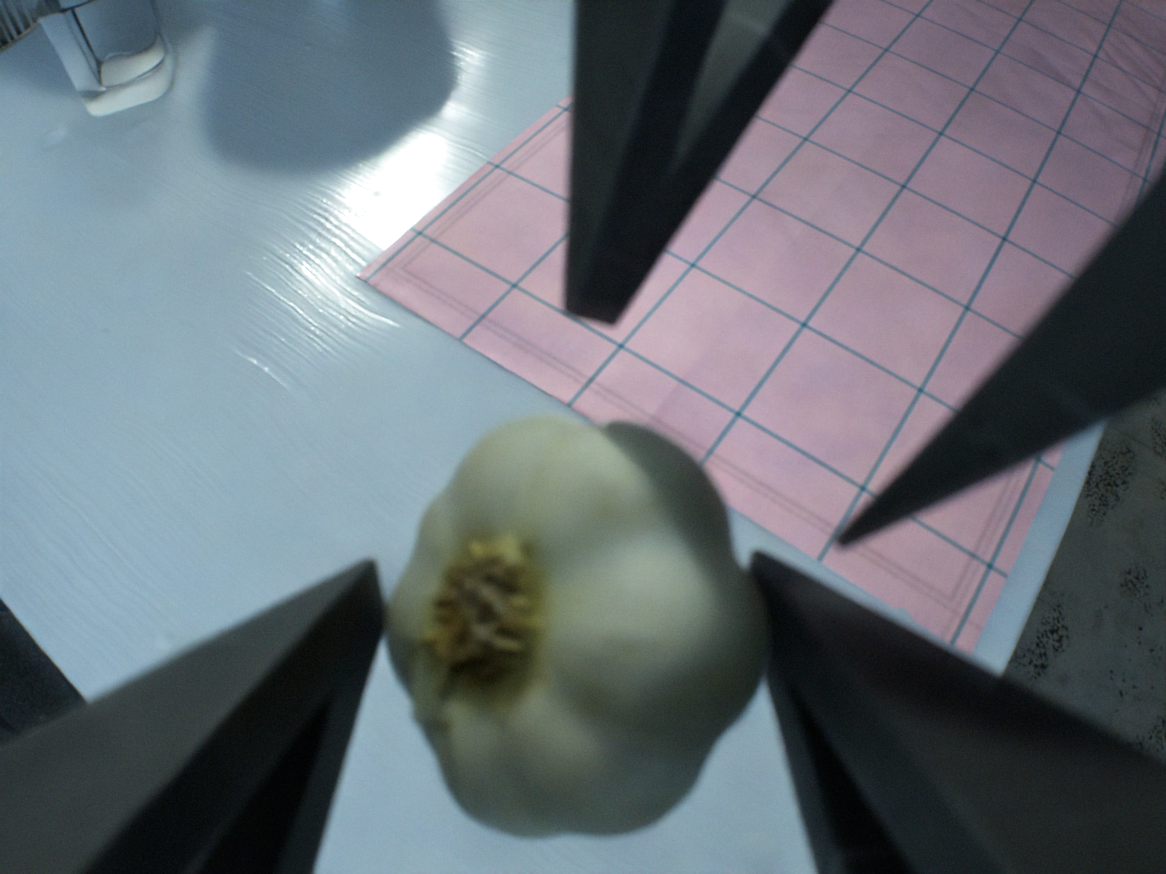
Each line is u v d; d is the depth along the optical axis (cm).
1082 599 32.3
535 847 20.1
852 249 29.9
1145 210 5.1
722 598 8.2
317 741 8.6
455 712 9.0
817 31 37.3
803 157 32.5
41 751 5.8
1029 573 23.6
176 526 24.5
